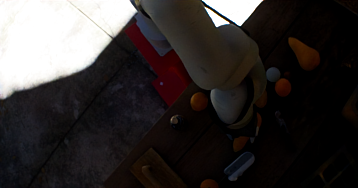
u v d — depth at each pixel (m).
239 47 0.435
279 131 0.715
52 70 1.925
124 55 1.815
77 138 1.774
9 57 2.070
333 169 0.632
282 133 0.712
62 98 1.858
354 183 0.599
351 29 0.716
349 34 0.715
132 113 1.725
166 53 0.860
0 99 2.007
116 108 1.754
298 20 0.760
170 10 0.359
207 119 0.764
